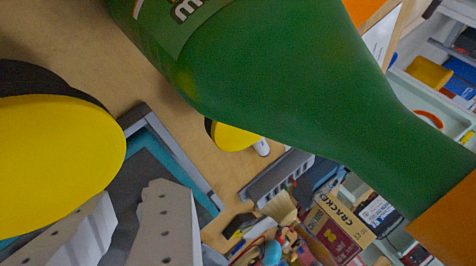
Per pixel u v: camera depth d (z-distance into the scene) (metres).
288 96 0.103
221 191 0.428
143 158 0.236
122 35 0.179
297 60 0.106
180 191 0.101
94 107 0.136
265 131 0.115
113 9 0.148
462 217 0.081
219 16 0.112
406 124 0.095
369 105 0.098
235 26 0.109
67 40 0.163
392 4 0.372
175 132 0.271
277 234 0.872
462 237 0.081
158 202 0.096
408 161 0.091
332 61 0.105
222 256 0.653
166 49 0.119
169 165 0.266
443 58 4.783
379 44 0.427
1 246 0.207
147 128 0.235
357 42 0.113
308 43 0.109
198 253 0.088
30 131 0.123
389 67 2.727
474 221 0.080
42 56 0.160
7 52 0.150
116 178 0.232
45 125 0.125
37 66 0.151
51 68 0.167
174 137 0.275
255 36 0.108
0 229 0.149
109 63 0.186
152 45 0.128
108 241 0.106
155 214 0.090
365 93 0.099
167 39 0.118
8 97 0.115
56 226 0.093
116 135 0.152
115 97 0.205
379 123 0.096
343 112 0.098
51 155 0.138
